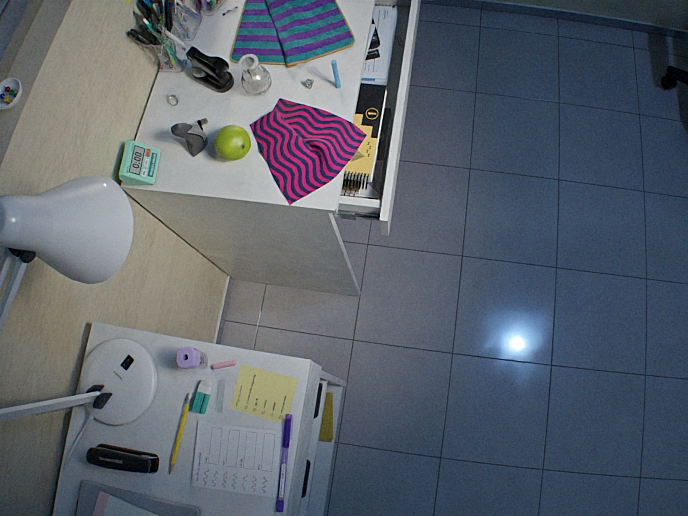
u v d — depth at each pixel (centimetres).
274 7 107.1
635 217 168.1
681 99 181.2
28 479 76.5
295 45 103.2
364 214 99.4
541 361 155.8
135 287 108.9
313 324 163.3
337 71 95.6
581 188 172.3
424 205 173.5
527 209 171.1
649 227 166.7
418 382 156.1
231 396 83.8
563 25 193.7
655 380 151.5
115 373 83.6
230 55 104.5
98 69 85.7
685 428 146.3
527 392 153.2
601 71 186.4
